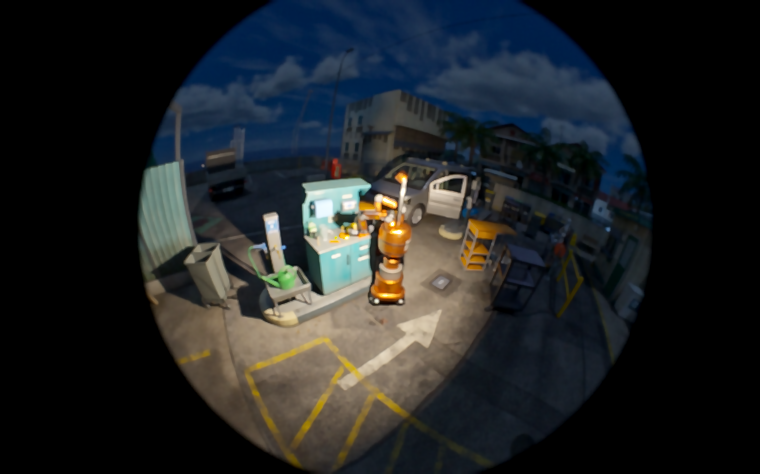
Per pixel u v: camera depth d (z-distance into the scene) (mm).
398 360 1838
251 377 1079
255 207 5609
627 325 1400
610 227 3364
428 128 16200
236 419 557
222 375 891
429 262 3993
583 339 1647
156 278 1113
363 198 7893
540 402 979
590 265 4327
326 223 2617
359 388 1415
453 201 5610
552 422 662
